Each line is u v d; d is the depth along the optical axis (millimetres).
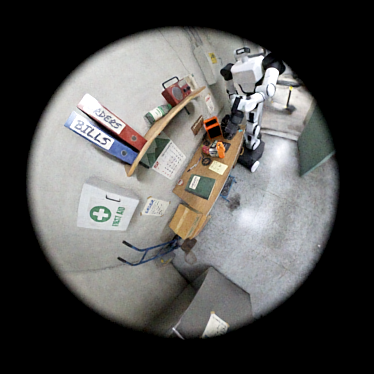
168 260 1048
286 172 688
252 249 663
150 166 574
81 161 236
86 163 261
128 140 254
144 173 561
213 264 840
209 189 607
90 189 242
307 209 350
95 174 317
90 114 117
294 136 621
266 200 801
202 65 346
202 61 303
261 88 182
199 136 823
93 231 358
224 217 1083
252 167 954
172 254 1188
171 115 313
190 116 624
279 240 492
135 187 546
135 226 661
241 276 546
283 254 373
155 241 1009
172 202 935
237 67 195
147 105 361
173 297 511
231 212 1052
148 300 367
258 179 964
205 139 804
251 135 746
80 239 272
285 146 746
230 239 897
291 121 650
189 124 659
